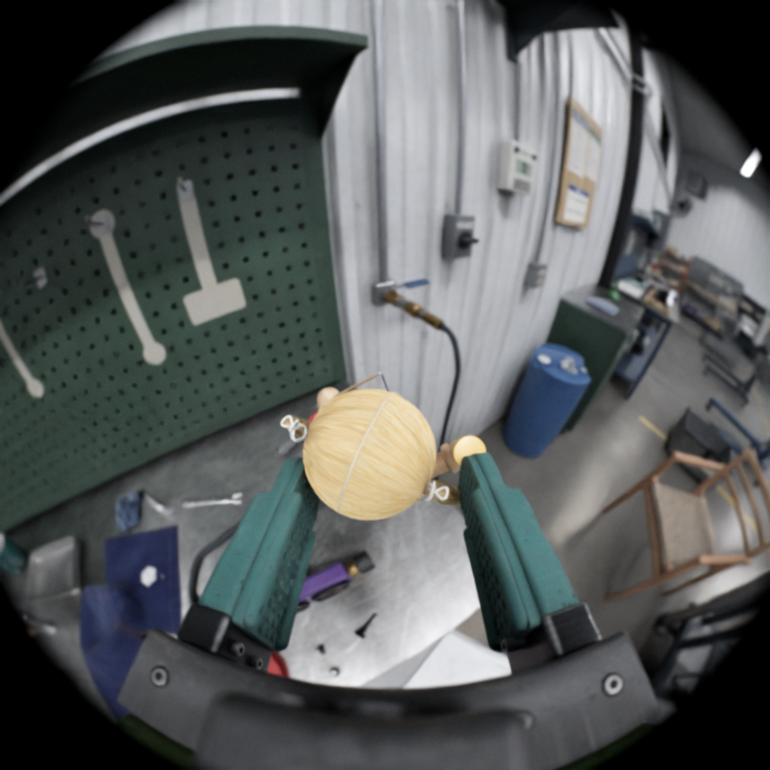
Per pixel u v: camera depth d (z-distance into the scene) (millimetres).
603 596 771
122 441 394
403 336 786
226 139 247
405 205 535
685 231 3293
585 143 646
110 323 288
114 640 135
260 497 77
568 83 442
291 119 277
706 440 1172
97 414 332
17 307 137
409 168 477
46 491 268
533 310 1200
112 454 386
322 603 308
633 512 1078
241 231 357
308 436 89
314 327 553
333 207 456
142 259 278
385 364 809
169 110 178
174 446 489
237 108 221
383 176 432
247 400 553
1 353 129
